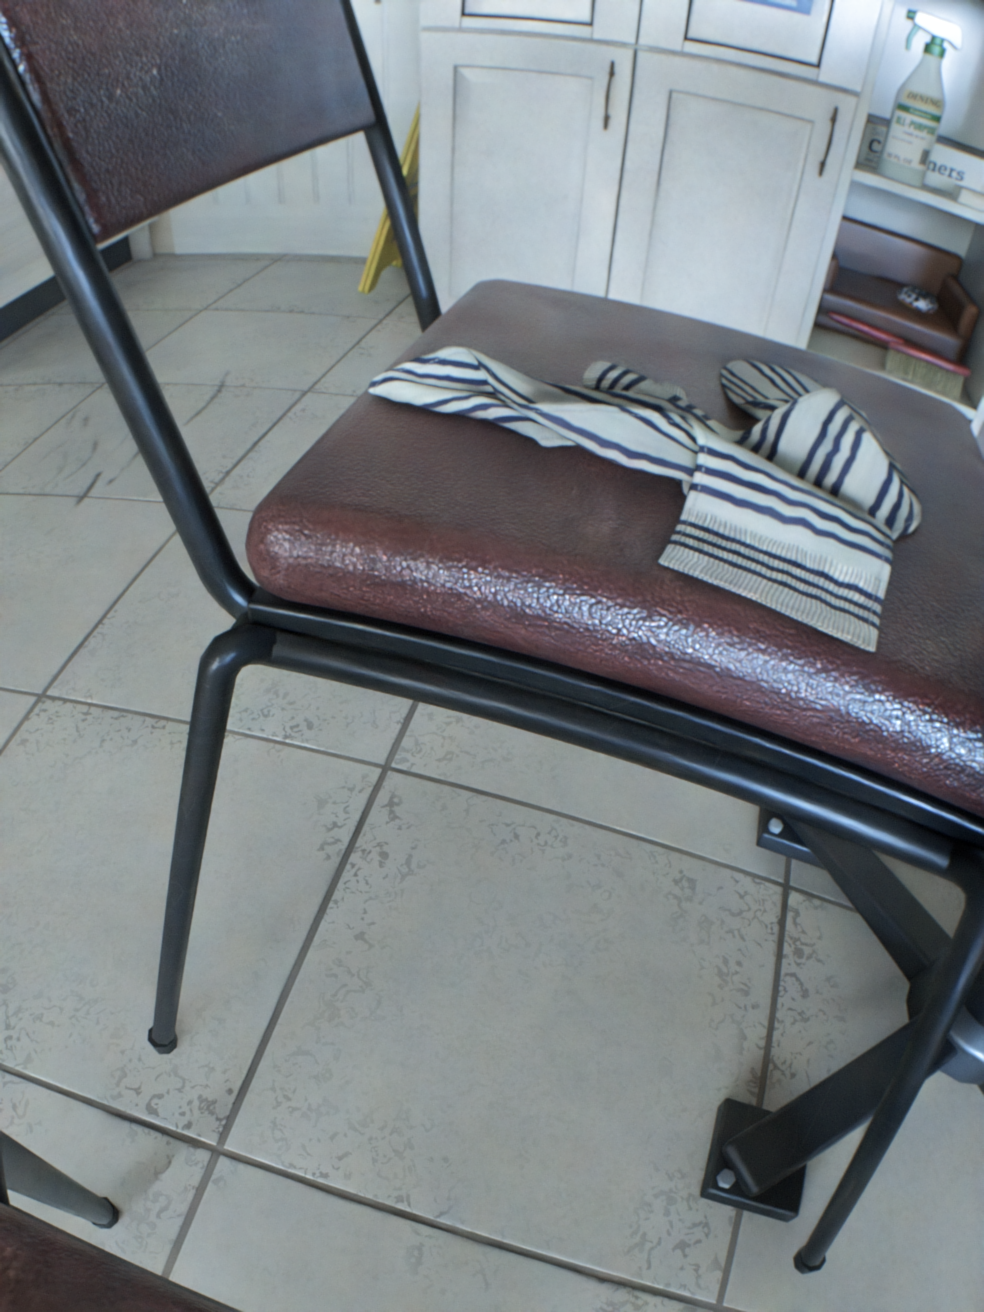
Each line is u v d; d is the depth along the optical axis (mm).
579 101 896
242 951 759
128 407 296
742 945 748
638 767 842
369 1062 710
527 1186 660
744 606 286
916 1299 598
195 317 1464
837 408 315
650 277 1139
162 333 1428
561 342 400
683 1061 701
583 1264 632
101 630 965
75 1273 194
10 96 184
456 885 783
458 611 321
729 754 334
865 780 312
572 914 766
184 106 248
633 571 294
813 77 729
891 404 386
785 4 650
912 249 1131
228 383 1279
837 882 742
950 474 349
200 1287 634
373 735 866
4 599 1010
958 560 308
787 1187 626
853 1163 485
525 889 779
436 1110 690
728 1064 698
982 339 1055
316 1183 669
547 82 882
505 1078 700
